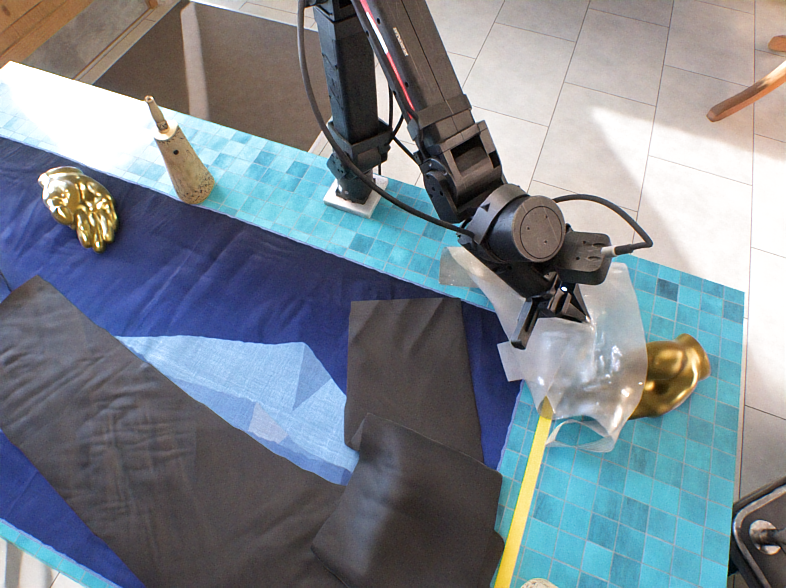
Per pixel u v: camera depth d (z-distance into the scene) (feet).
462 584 1.712
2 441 1.995
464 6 7.383
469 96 6.386
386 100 6.346
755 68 6.716
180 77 6.551
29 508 1.870
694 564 1.782
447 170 1.474
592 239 1.479
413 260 2.435
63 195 2.407
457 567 1.739
